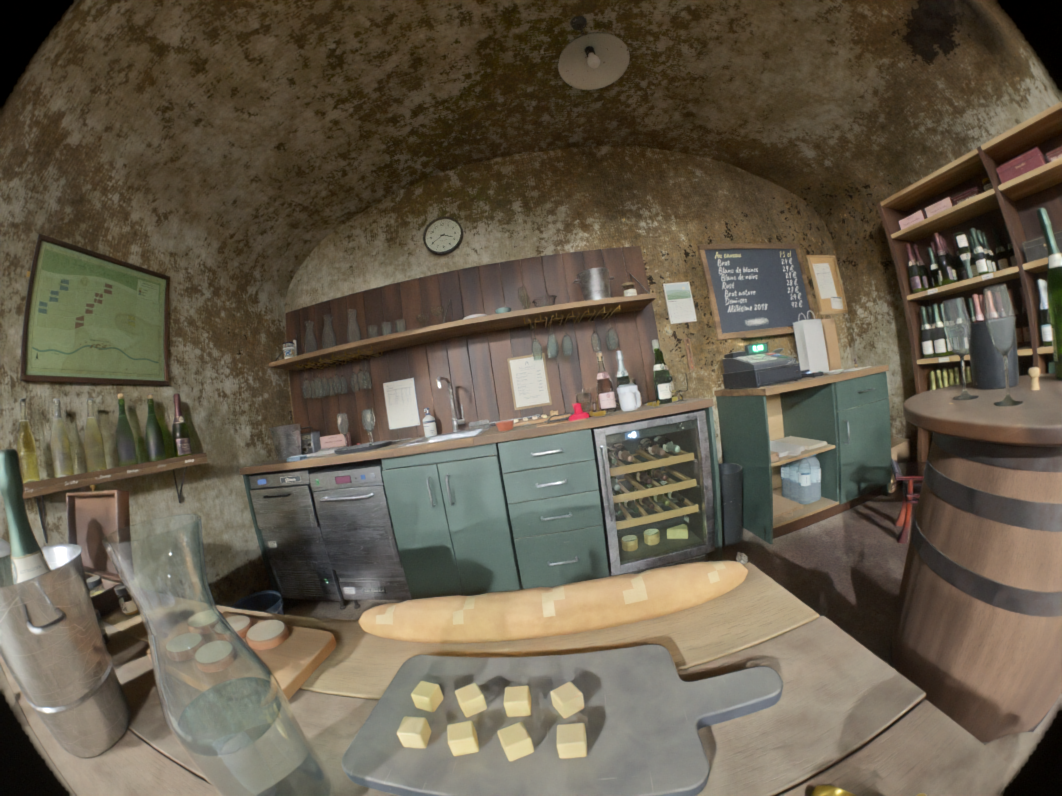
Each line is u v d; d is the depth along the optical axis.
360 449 1.629
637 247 2.159
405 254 2.176
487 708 0.247
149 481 0.975
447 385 2.161
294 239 1.949
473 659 0.320
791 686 0.204
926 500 0.452
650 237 2.174
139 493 0.908
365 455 1.562
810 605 1.066
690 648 0.299
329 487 1.592
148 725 0.136
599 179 2.189
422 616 0.377
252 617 0.410
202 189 1.133
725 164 2.184
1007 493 0.233
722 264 2.167
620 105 1.752
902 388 1.756
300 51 0.864
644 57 1.344
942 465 0.411
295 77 0.973
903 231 1.295
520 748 0.190
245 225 1.524
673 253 2.175
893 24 0.526
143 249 0.958
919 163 1.126
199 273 1.355
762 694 0.196
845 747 0.122
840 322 2.186
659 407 1.580
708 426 1.612
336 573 1.626
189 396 1.282
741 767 0.148
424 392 2.162
